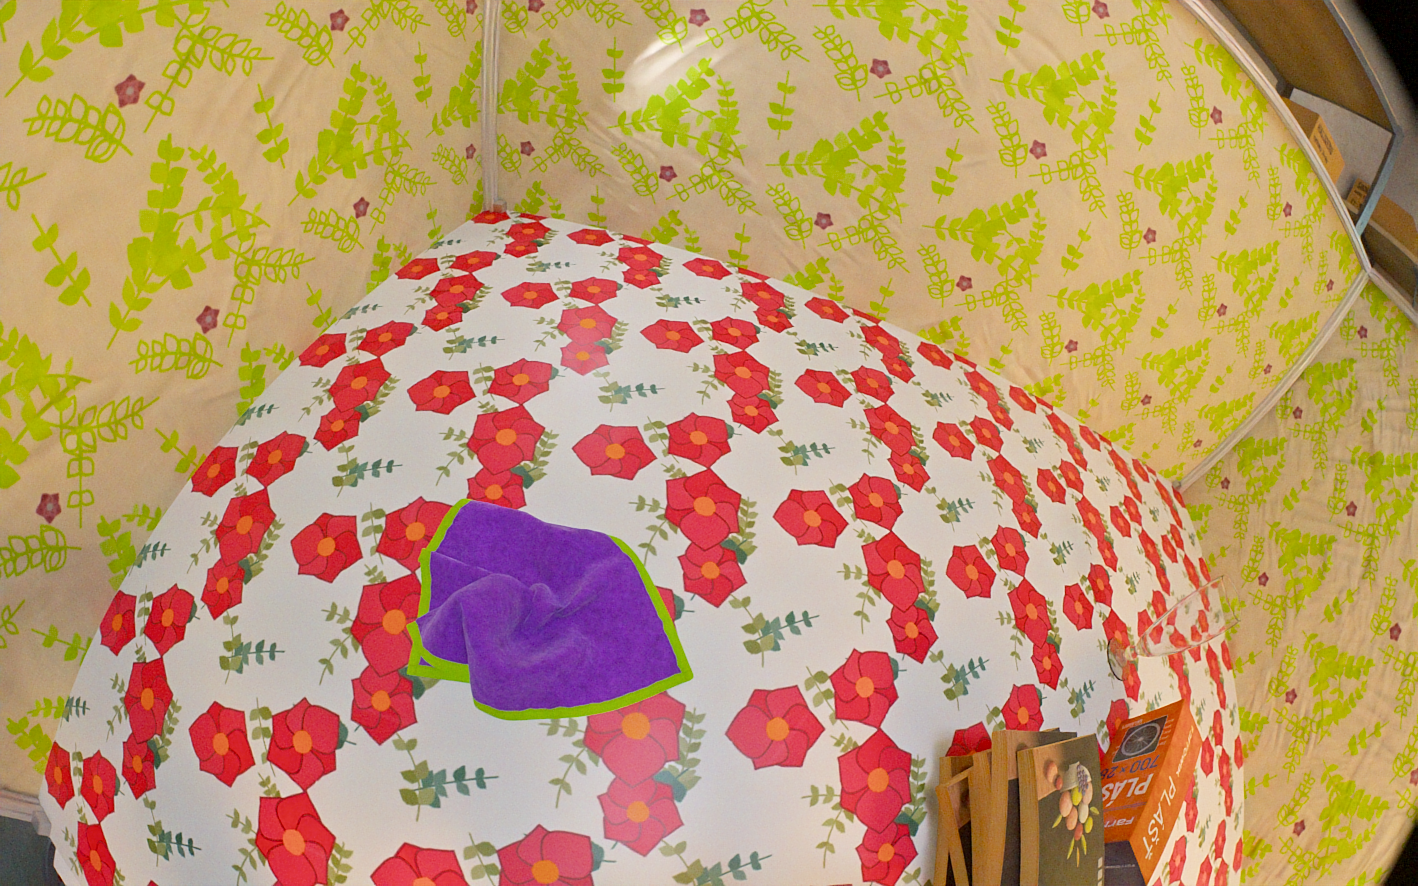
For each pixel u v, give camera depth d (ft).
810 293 2.242
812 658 1.107
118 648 0.623
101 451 0.628
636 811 0.823
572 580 1.118
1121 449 2.148
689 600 1.157
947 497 1.542
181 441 0.948
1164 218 1.148
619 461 1.384
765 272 2.250
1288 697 0.686
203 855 0.436
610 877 0.719
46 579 0.423
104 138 0.314
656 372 1.650
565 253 2.079
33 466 0.382
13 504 0.313
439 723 0.855
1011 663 1.159
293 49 0.722
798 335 1.969
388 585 1.019
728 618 1.143
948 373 2.070
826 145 1.660
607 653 1.028
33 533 0.385
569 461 1.352
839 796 0.889
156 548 0.844
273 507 1.052
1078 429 2.115
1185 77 0.615
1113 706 1.073
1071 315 1.764
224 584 0.876
